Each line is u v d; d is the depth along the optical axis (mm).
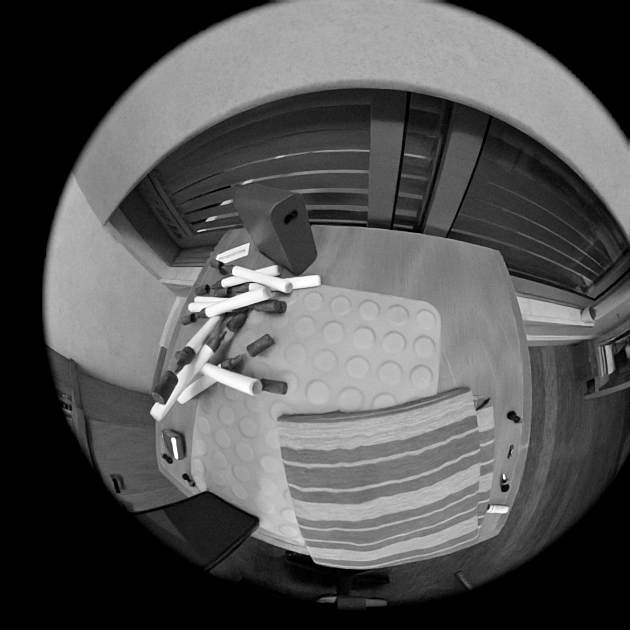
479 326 169
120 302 342
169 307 702
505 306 180
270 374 145
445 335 166
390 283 195
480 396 132
